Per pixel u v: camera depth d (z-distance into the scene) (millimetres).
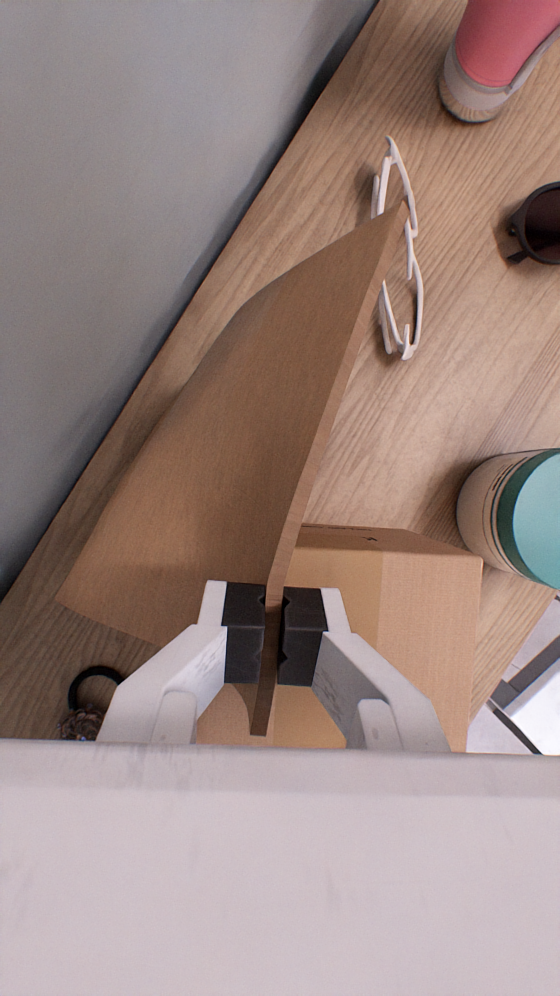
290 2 217
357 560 191
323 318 115
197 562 131
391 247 110
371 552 191
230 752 52
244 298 289
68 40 127
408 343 271
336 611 91
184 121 196
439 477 303
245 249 287
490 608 310
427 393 299
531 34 225
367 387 296
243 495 121
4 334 171
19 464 237
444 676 196
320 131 285
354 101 285
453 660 195
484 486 271
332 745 195
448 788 50
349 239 125
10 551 291
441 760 54
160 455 154
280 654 92
